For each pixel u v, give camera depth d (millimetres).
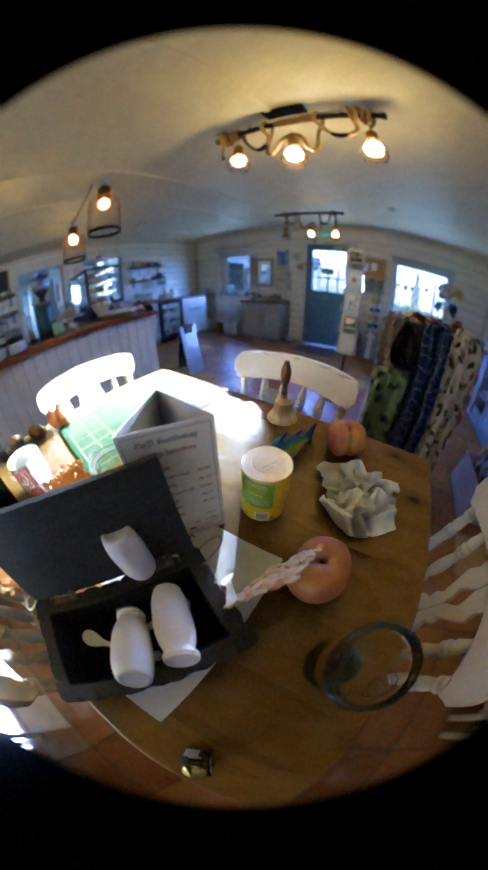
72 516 161
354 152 656
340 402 636
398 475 402
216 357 3420
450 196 637
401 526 301
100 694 70
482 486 276
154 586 205
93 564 179
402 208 1315
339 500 353
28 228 1070
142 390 749
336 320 3755
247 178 1349
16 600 222
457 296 2028
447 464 1346
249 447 499
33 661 100
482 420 1483
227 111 399
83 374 745
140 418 242
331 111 285
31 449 356
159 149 711
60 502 153
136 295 3851
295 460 461
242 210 2368
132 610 177
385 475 406
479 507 263
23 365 1056
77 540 166
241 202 2026
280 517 347
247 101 313
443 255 1953
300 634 186
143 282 3942
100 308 1709
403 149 408
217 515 318
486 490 260
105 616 178
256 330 4399
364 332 3532
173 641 130
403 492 362
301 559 196
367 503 312
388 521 307
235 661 160
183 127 513
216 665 154
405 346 931
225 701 110
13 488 345
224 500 379
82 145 382
